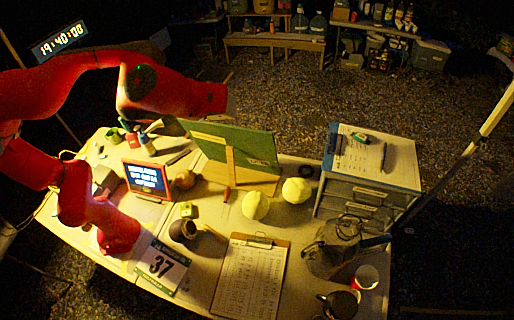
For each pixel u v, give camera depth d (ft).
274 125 7.548
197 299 2.222
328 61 10.431
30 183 1.415
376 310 1.983
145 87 1.069
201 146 3.047
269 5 8.783
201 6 10.005
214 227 2.786
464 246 4.298
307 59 10.675
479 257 4.026
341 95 8.456
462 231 4.559
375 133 2.317
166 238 2.714
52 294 4.157
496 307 3.170
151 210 2.991
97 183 2.960
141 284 2.328
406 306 3.717
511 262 3.677
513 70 6.104
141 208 3.022
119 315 4.011
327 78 9.341
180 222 2.499
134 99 1.093
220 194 3.096
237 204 2.979
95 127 8.603
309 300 2.150
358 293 2.113
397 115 7.542
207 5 9.774
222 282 2.321
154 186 2.966
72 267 4.682
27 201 5.379
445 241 4.503
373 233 2.552
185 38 12.847
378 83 8.957
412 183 1.875
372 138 2.272
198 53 11.363
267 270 2.382
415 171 1.956
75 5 9.130
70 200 1.676
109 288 4.373
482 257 4.024
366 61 10.148
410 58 8.520
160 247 2.630
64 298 4.144
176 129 7.790
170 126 7.937
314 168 3.261
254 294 2.220
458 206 5.024
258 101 8.513
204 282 2.346
